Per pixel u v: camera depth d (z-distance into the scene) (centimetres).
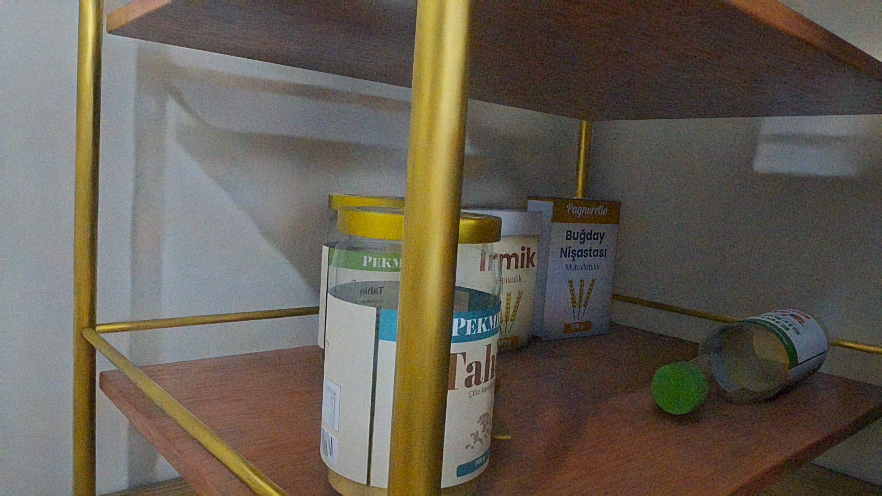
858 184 68.6
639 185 88.5
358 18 37.3
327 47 46.5
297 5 35.2
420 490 18.3
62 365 51.9
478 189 79.8
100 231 52.7
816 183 71.8
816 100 54.1
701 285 82.1
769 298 75.8
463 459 30.7
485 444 32.2
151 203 55.0
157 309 56.3
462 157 17.9
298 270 64.9
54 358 51.5
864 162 68.2
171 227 56.3
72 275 51.7
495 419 43.6
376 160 69.6
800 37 34.9
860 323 68.6
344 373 30.4
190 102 56.2
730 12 30.8
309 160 64.4
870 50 67.5
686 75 47.5
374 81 61.5
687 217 83.4
